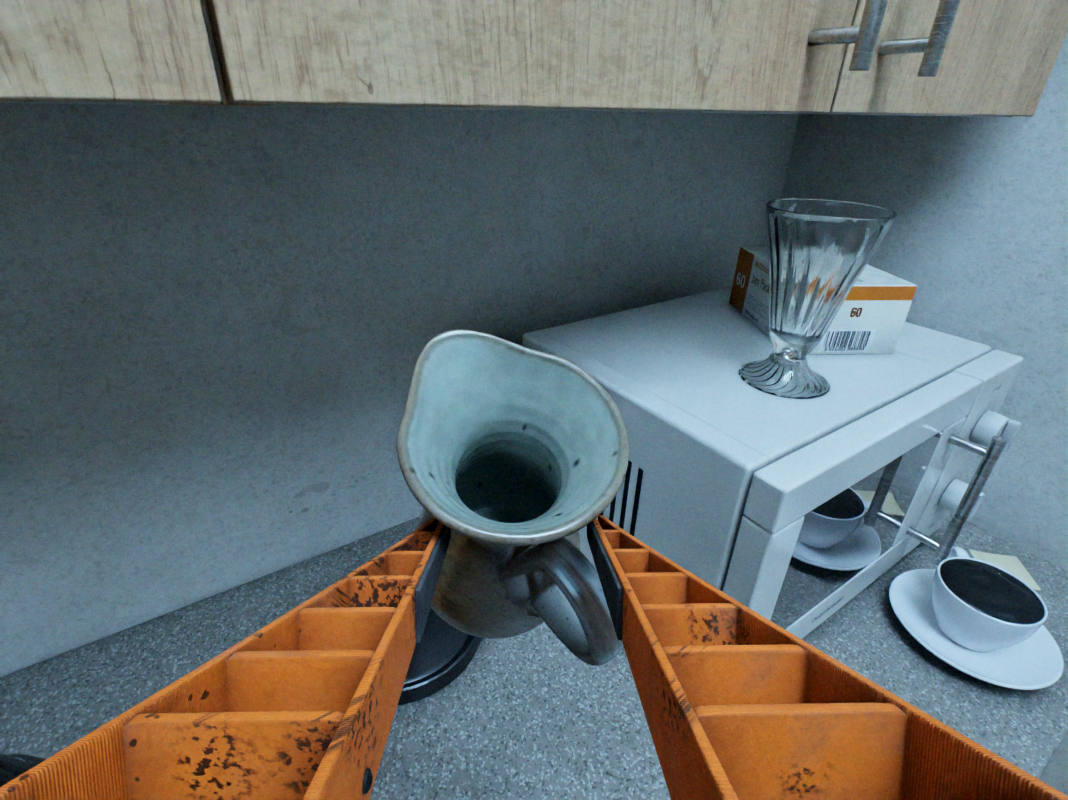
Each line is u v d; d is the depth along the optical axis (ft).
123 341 1.617
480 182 2.042
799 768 0.245
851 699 0.269
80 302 1.524
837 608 1.996
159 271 1.597
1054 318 2.244
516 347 0.575
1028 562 2.314
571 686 1.783
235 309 1.751
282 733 0.238
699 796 0.219
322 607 0.364
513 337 2.427
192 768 0.239
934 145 2.436
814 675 0.290
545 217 2.265
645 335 2.147
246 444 1.950
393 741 1.619
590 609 0.523
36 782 0.206
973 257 2.418
